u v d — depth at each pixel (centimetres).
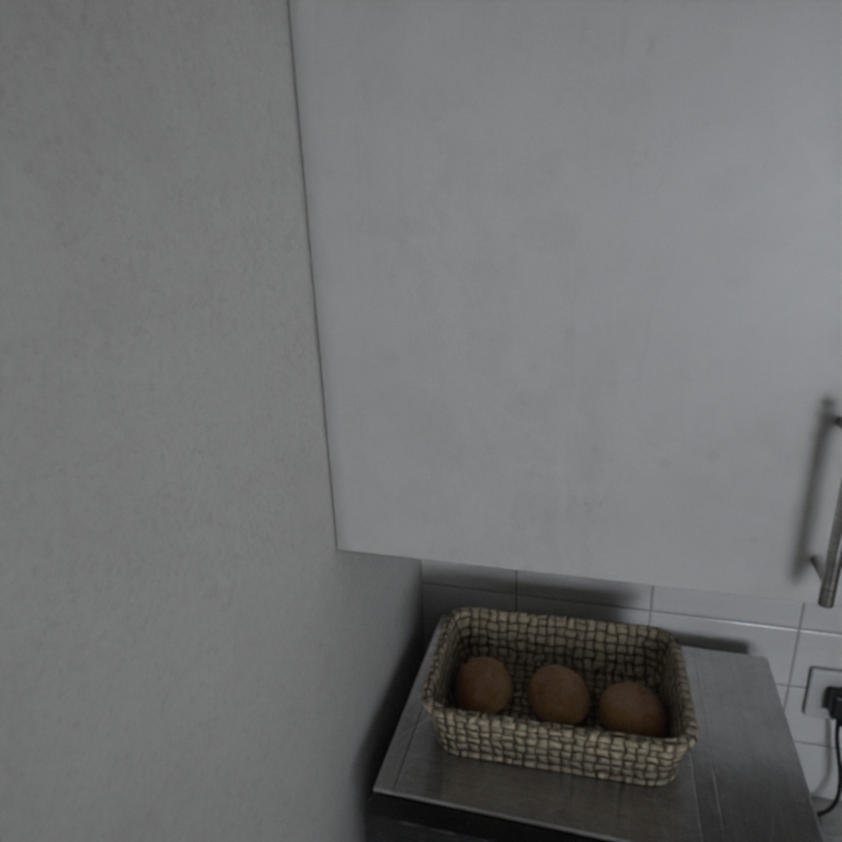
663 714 78.6
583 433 59.8
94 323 35.8
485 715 75.2
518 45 50.9
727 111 48.8
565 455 61.0
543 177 53.5
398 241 58.4
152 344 40.6
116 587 38.7
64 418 34.2
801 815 70.4
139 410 39.8
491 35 51.1
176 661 44.8
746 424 55.9
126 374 38.5
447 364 61.0
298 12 54.2
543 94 51.5
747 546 59.4
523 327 58.0
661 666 87.4
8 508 31.2
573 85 50.8
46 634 33.9
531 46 50.6
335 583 72.1
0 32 29.4
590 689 87.6
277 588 58.7
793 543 58.2
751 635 97.0
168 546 43.2
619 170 51.9
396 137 55.5
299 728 65.0
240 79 48.4
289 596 61.2
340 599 73.8
